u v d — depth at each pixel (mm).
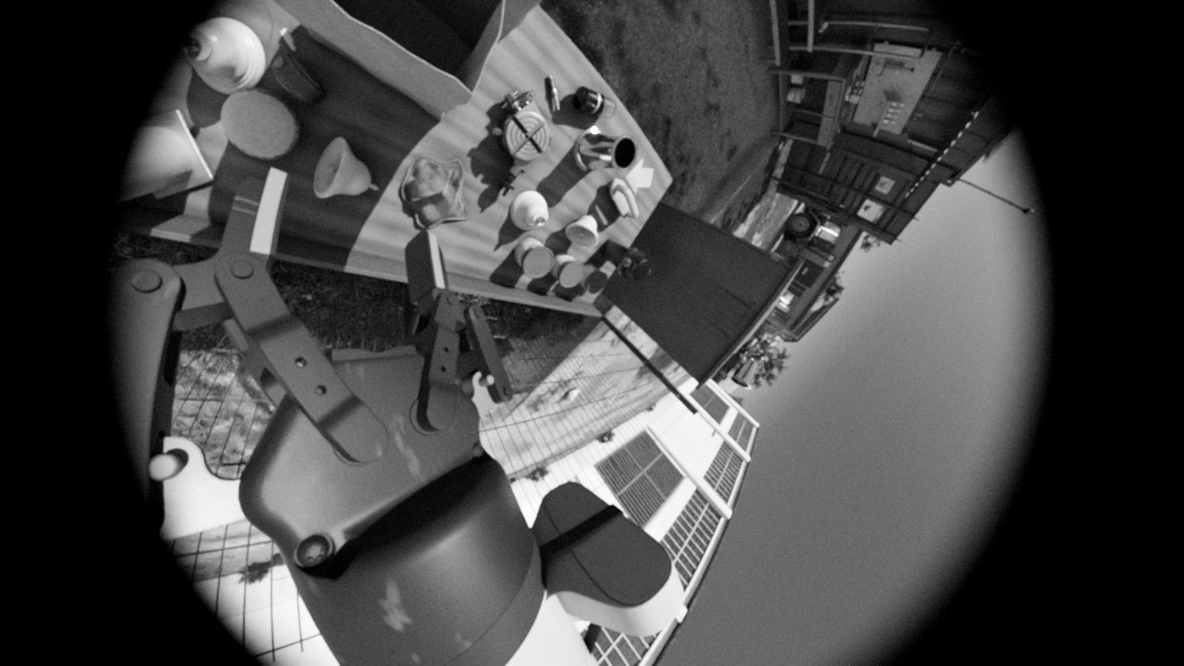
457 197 441
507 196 523
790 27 1384
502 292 627
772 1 941
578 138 518
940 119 896
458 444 77
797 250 6225
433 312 96
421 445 64
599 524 75
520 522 61
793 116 2390
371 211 365
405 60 117
